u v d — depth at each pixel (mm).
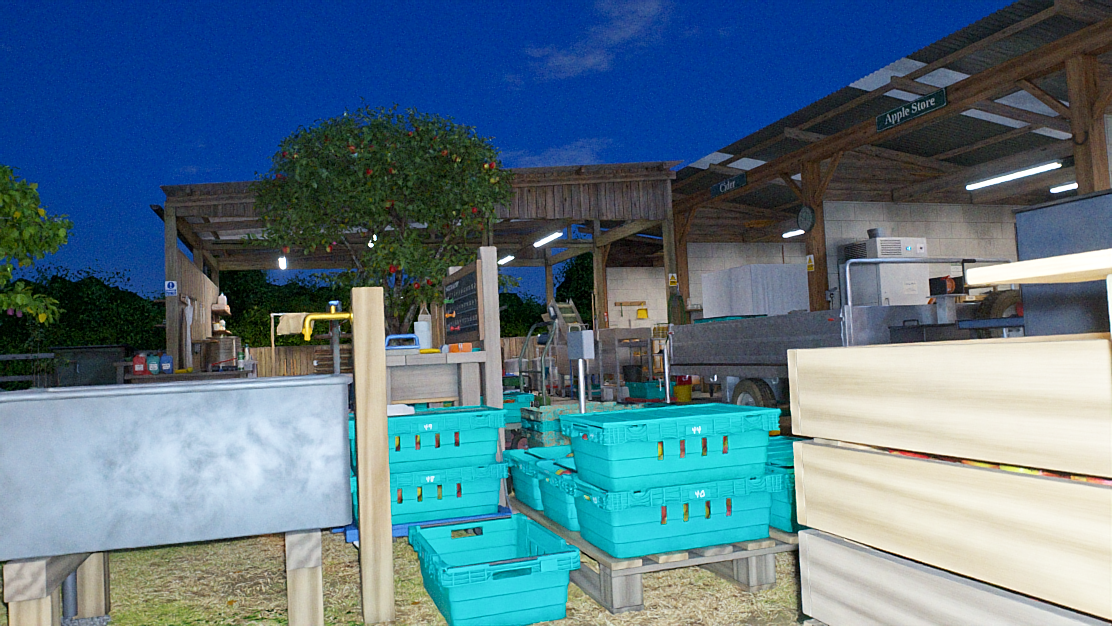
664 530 2346
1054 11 6192
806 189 9919
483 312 3532
